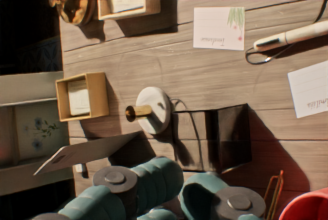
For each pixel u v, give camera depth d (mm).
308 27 500
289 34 518
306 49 518
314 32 494
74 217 127
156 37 693
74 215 127
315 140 524
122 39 749
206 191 162
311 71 516
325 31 485
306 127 528
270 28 551
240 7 579
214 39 615
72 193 2547
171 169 157
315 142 521
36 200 2679
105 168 153
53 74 1075
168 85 685
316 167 523
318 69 509
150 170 154
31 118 999
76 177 888
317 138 519
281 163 558
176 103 677
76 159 715
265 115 569
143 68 720
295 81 533
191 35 644
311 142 525
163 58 687
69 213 128
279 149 559
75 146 638
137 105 716
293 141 543
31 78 1026
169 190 156
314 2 504
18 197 2420
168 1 668
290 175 550
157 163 158
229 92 606
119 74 763
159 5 677
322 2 496
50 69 2587
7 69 2845
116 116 779
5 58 2834
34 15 2668
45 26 2583
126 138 734
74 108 827
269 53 556
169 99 676
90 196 137
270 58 553
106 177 147
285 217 459
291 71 536
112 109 785
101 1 731
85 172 863
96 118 820
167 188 155
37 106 1010
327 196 417
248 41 576
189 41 647
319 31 490
